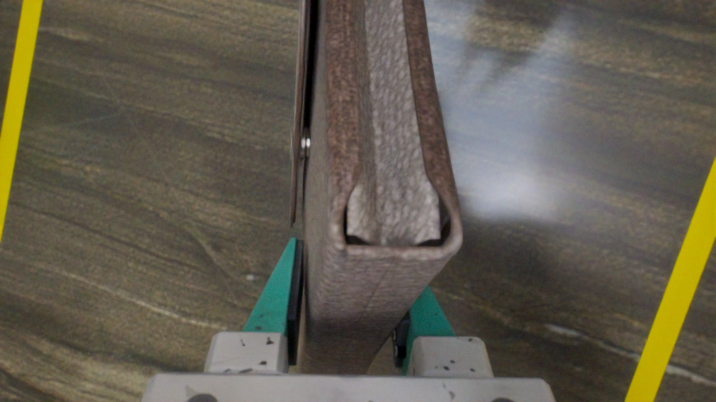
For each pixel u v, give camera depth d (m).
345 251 0.081
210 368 0.101
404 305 0.108
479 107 0.330
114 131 0.379
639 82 0.311
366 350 0.141
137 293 0.388
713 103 0.305
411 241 0.087
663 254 0.318
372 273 0.089
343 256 0.082
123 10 0.369
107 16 0.372
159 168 0.375
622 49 0.311
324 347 0.136
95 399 0.404
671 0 0.304
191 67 0.364
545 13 0.317
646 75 0.310
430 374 0.104
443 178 0.086
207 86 0.363
